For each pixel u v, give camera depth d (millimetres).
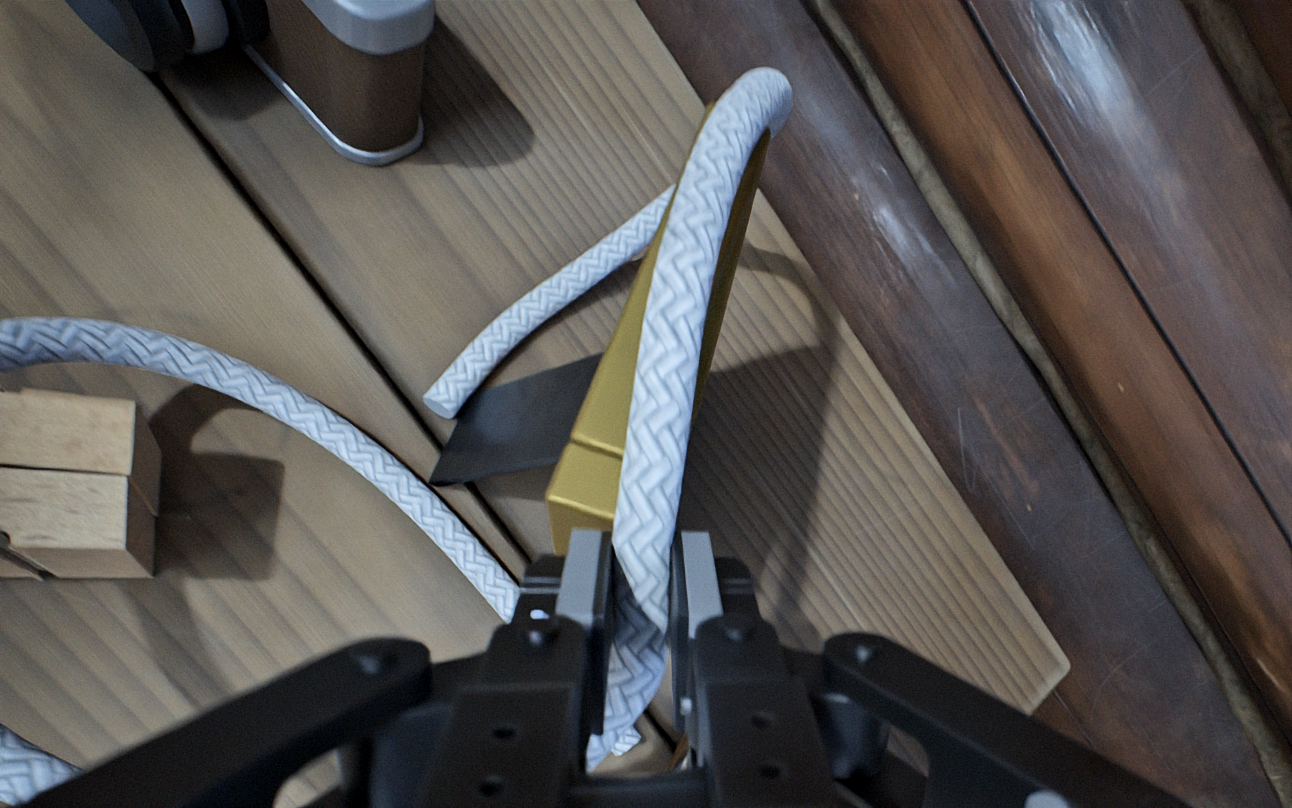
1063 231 321
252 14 250
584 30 347
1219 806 479
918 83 331
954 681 118
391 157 293
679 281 149
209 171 266
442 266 299
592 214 333
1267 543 341
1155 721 469
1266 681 386
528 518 298
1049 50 296
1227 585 364
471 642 281
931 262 415
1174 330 318
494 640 111
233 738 87
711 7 393
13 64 245
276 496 259
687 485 333
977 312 420
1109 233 313
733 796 82
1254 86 292
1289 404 318
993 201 337
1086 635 459
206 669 242
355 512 270
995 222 345
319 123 280
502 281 309
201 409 253
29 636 224
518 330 299
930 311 419
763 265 372
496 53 325
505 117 322
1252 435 324
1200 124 298
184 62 268
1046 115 304
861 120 403
